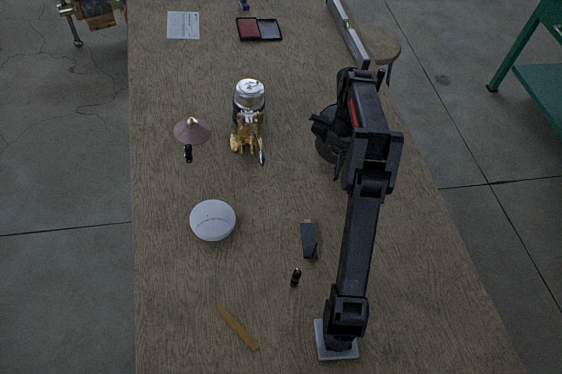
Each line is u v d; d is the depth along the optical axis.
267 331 0.974
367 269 0.857
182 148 1.238
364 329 0.900
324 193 1.207
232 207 1.146
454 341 1.011
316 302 1.026
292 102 1.395
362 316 0.873
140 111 1.298
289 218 1.148
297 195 1.193
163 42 1.487
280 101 1.392
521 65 2.826
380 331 1.004
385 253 1.122
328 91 1.445
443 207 1.228
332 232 1.139
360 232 0.839
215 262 1.053
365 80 0.942
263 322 0.984
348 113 1.026
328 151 1.240
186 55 1.463
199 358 0.925
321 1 1.740
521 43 2.627
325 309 0.906
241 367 0.924
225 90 1.391
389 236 1.153
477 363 0.989
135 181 1.157
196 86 1.385
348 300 0.865
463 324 1.038
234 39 1.541
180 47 1.483
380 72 1.400
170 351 0.926
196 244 1.074
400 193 1.238
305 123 1.350
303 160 1.265
